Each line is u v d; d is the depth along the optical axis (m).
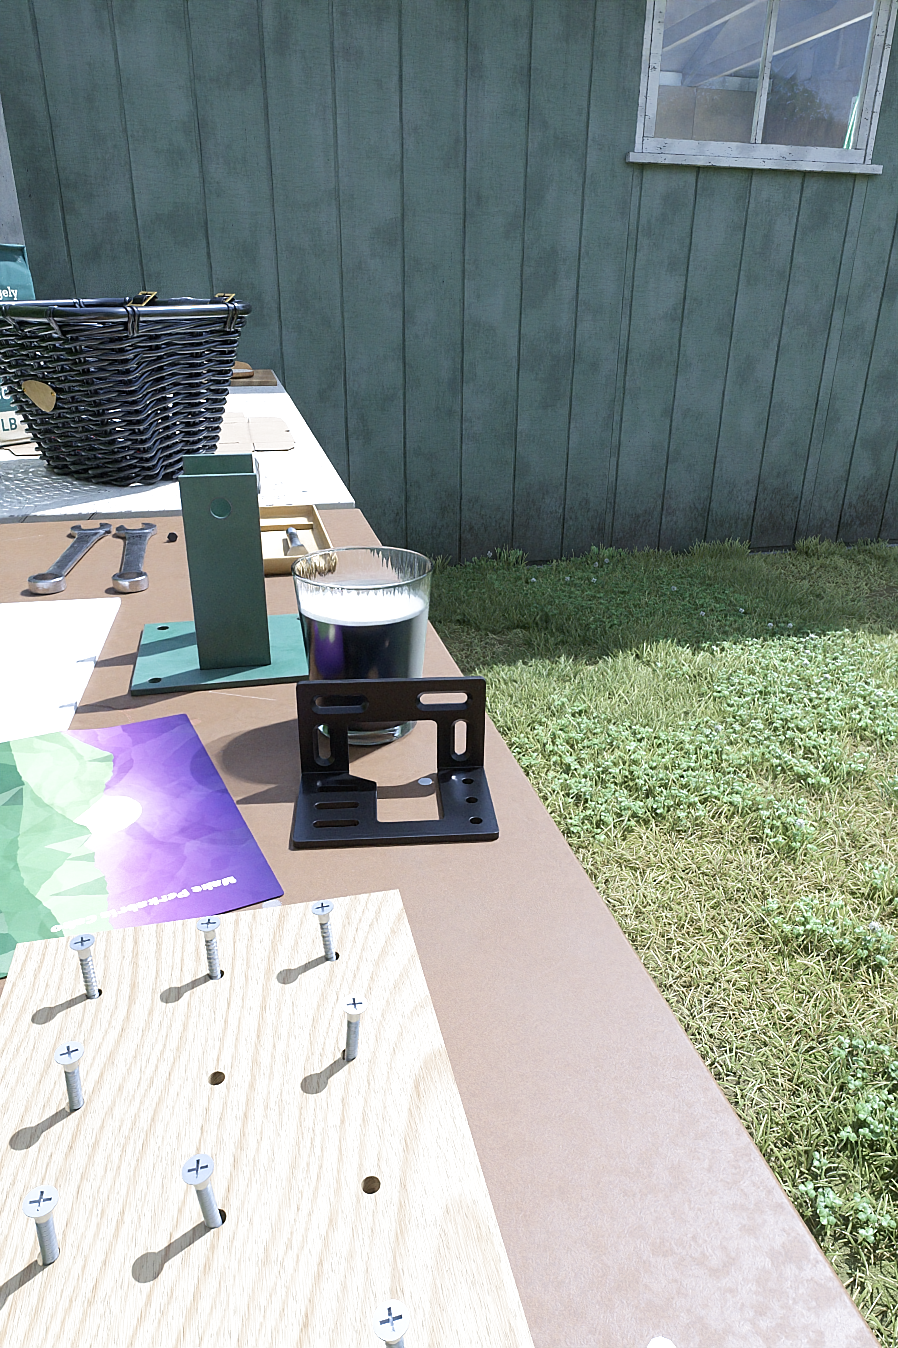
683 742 2.034
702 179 3.000
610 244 3.010
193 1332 0.202
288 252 2.784
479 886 0.415
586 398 3.201
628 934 1.490
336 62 2.618
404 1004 0.295
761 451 3.461
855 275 3.265
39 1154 0.243
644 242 3.035
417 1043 0.280
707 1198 0.274
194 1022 0.287
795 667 2.480
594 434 3.262
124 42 2.479
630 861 1.680
